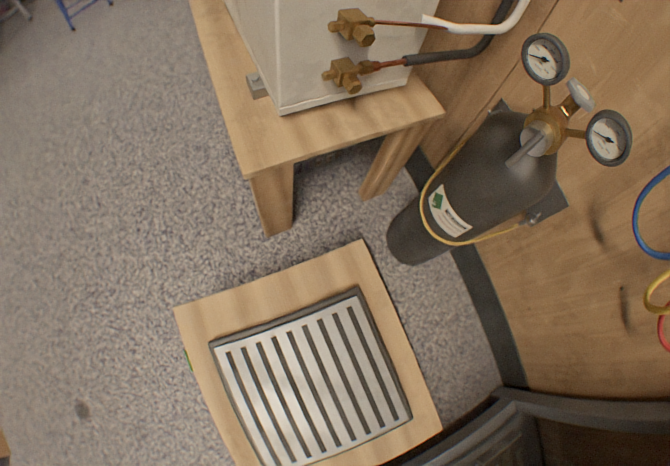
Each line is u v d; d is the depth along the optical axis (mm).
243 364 456
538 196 346
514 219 559
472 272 765
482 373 691
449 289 814
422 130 603
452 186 487
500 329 666
